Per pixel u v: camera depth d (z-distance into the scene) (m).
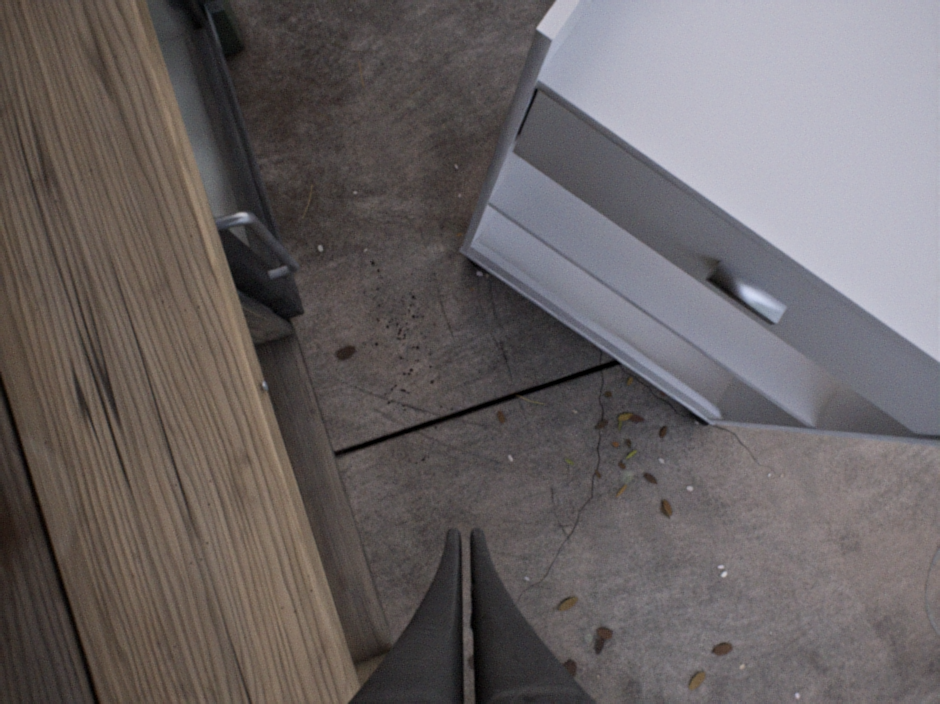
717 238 0.597
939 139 0.566
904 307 0.553
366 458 1.237
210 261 0.392
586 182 0.656
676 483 1.290
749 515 1.300
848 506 1.321
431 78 1.296
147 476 0.380
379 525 1.231
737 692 1.275
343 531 1.108
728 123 0.549
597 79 0.541
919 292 0.556
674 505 1.287
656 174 0.561
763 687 1.281
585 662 1.251
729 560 1.290
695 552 1.285
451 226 1.281
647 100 0.544
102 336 0.383
